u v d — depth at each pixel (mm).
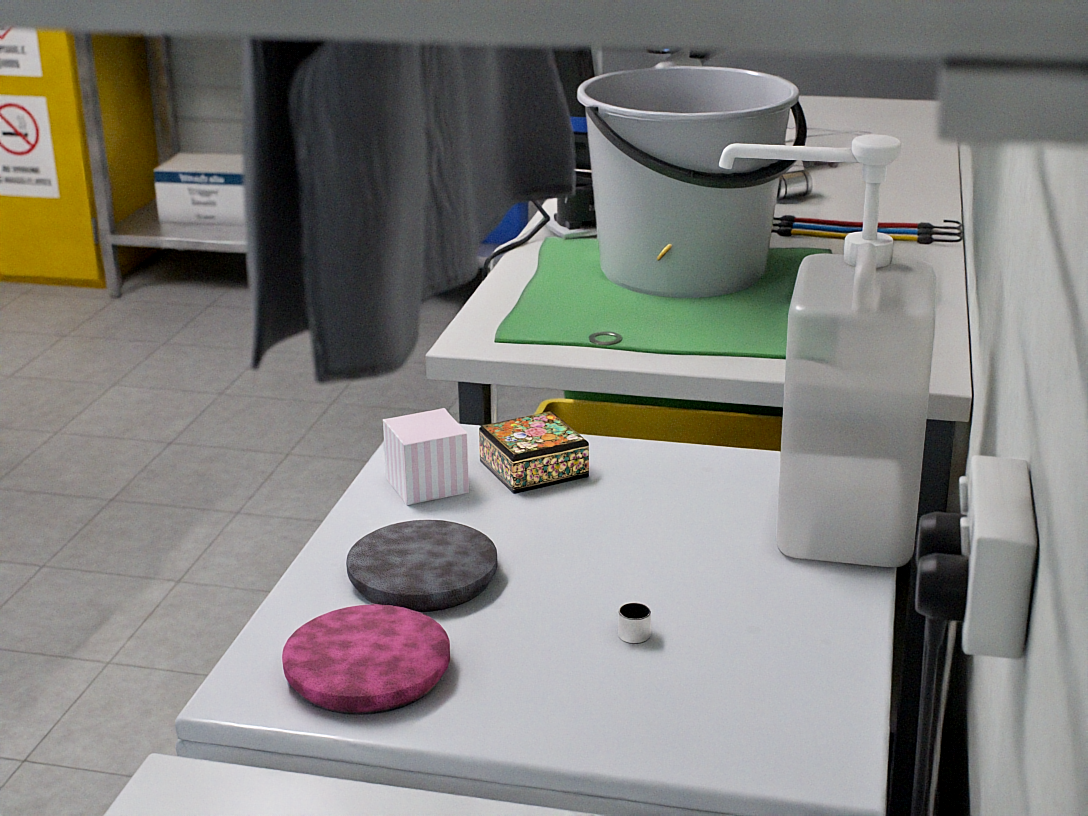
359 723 1245
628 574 1454
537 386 1809
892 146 1416
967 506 1027
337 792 1166
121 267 4830
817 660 1318
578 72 2110
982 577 953
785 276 2051
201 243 4523
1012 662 1049
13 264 4753
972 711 1358
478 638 1357
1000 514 970
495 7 487
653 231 1944
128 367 4169
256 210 650
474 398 1850
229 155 4766
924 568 985
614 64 4307
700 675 1300
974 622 966
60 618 3010
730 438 2249
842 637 1350
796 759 1194
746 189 1927
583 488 1616
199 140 4980
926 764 1052
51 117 4523
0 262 4761
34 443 3740
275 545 3263
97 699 2760
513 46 858
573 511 1570
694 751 1206
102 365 4184
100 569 3182
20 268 4753
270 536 3299
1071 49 453
